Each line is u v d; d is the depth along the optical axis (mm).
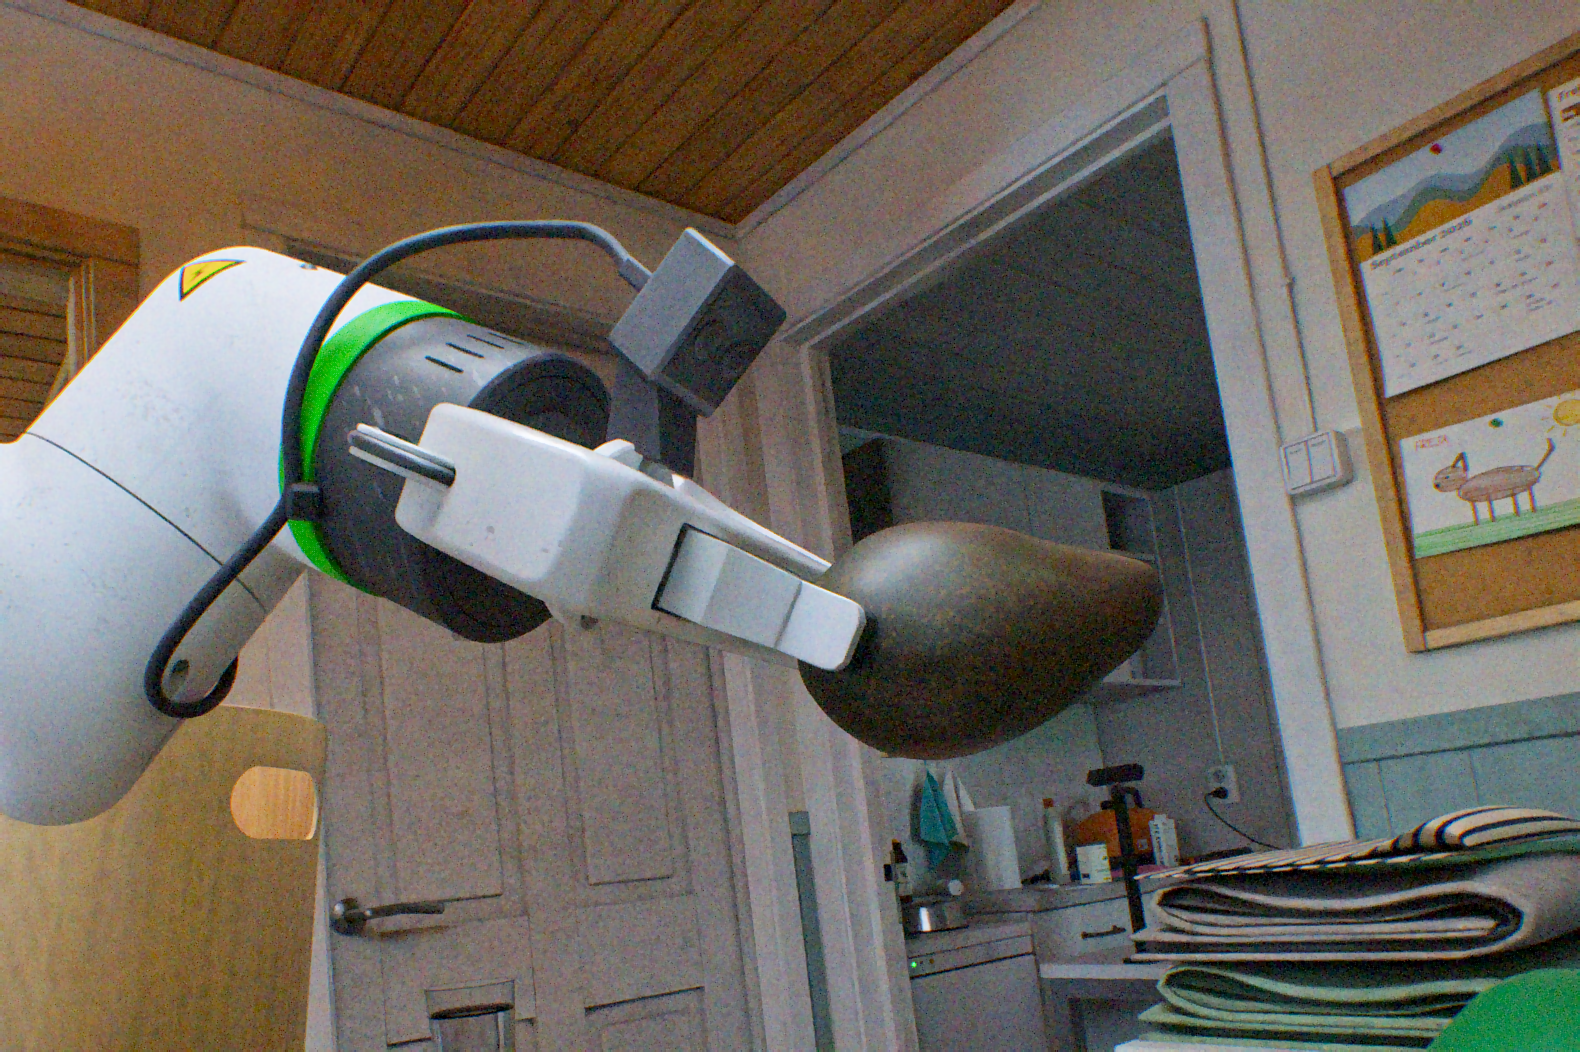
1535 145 1230
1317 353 1420
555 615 365
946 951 2412
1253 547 1469
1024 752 3691
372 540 365
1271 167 1465
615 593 270
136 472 385
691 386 360
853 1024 2029
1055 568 303
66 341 2091
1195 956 986
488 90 1841
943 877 3340
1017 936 2556
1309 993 919
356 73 1772
